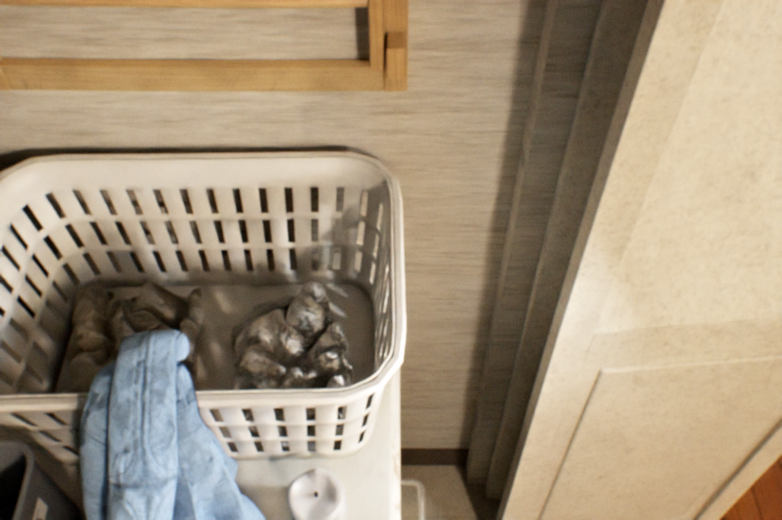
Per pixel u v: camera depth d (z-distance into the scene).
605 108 0.920
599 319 1.046
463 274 1.344
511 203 1.191
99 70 0.981
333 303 1.232
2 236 1.055
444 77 1.002
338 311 1.223
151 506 0.800
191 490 0.831
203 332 1.205
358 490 1.053
